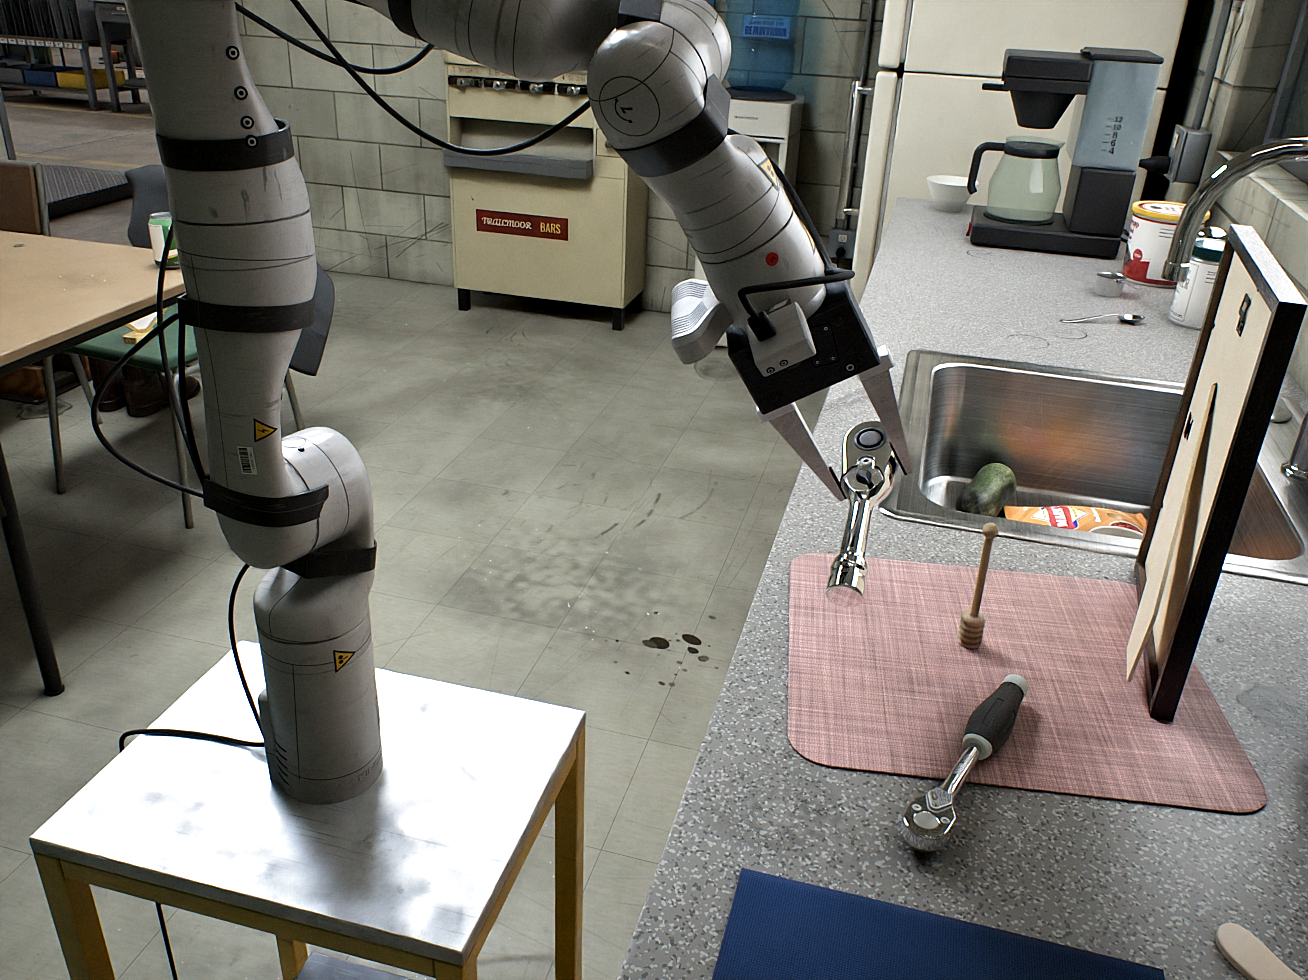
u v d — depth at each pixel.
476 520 2.891
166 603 2.473
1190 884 0.650
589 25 0.649
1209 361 0.861
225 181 0.691
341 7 4.450
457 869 0.872
